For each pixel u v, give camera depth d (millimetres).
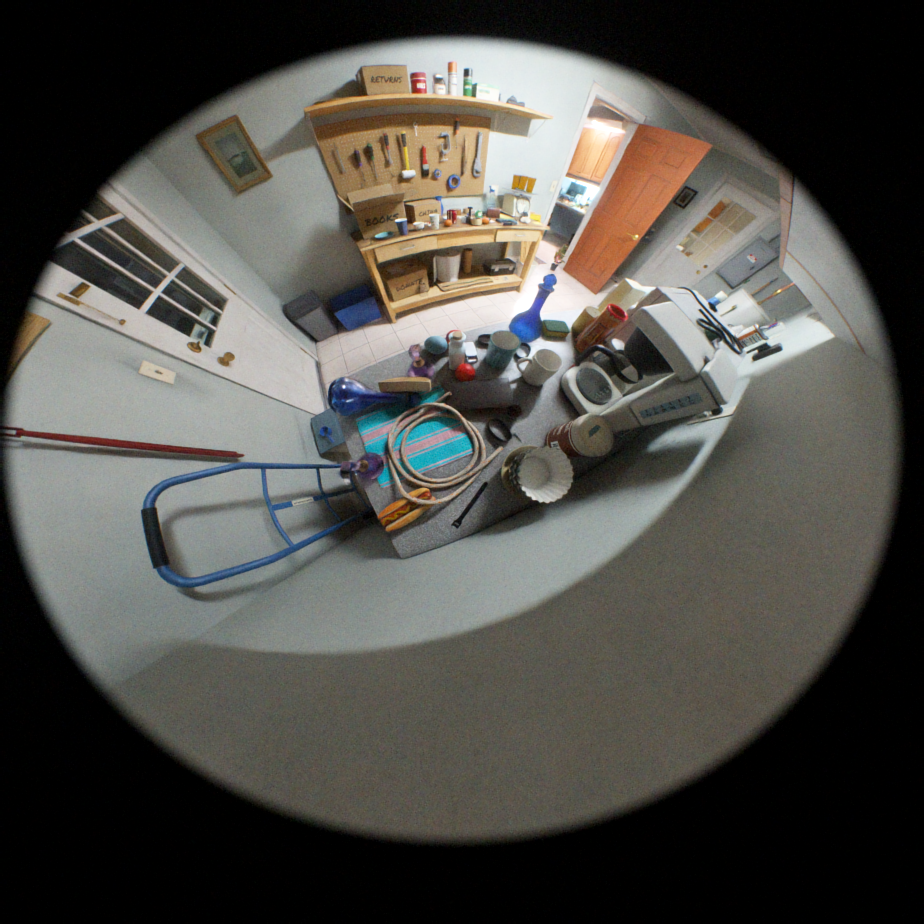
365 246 737
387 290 1374
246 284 635
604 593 106
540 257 1948
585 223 1096
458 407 428
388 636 141
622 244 990
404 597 223
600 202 762
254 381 675
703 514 101
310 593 292
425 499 366
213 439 397
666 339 158
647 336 183
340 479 1161
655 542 120
